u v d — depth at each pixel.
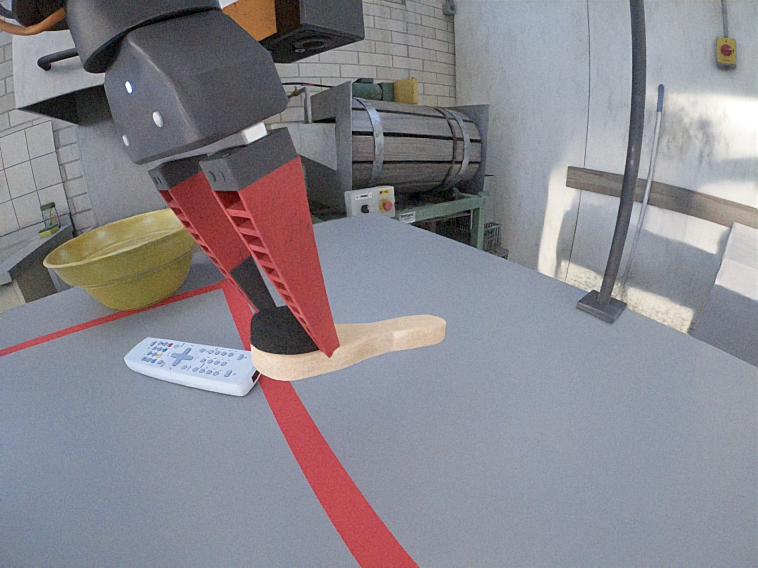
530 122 1.667
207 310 0.454
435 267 0.565
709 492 0.140
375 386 0.306
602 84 1.235
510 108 1.744
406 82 1.589
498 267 0.552
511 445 0.230
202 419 0.262
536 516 0.170
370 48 1.635
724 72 0.726
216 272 0.591
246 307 0.460
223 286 0.530
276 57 0.157
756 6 0.462
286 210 0.117
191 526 0.165
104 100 0.913
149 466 0.206
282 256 0.124
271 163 0.103
